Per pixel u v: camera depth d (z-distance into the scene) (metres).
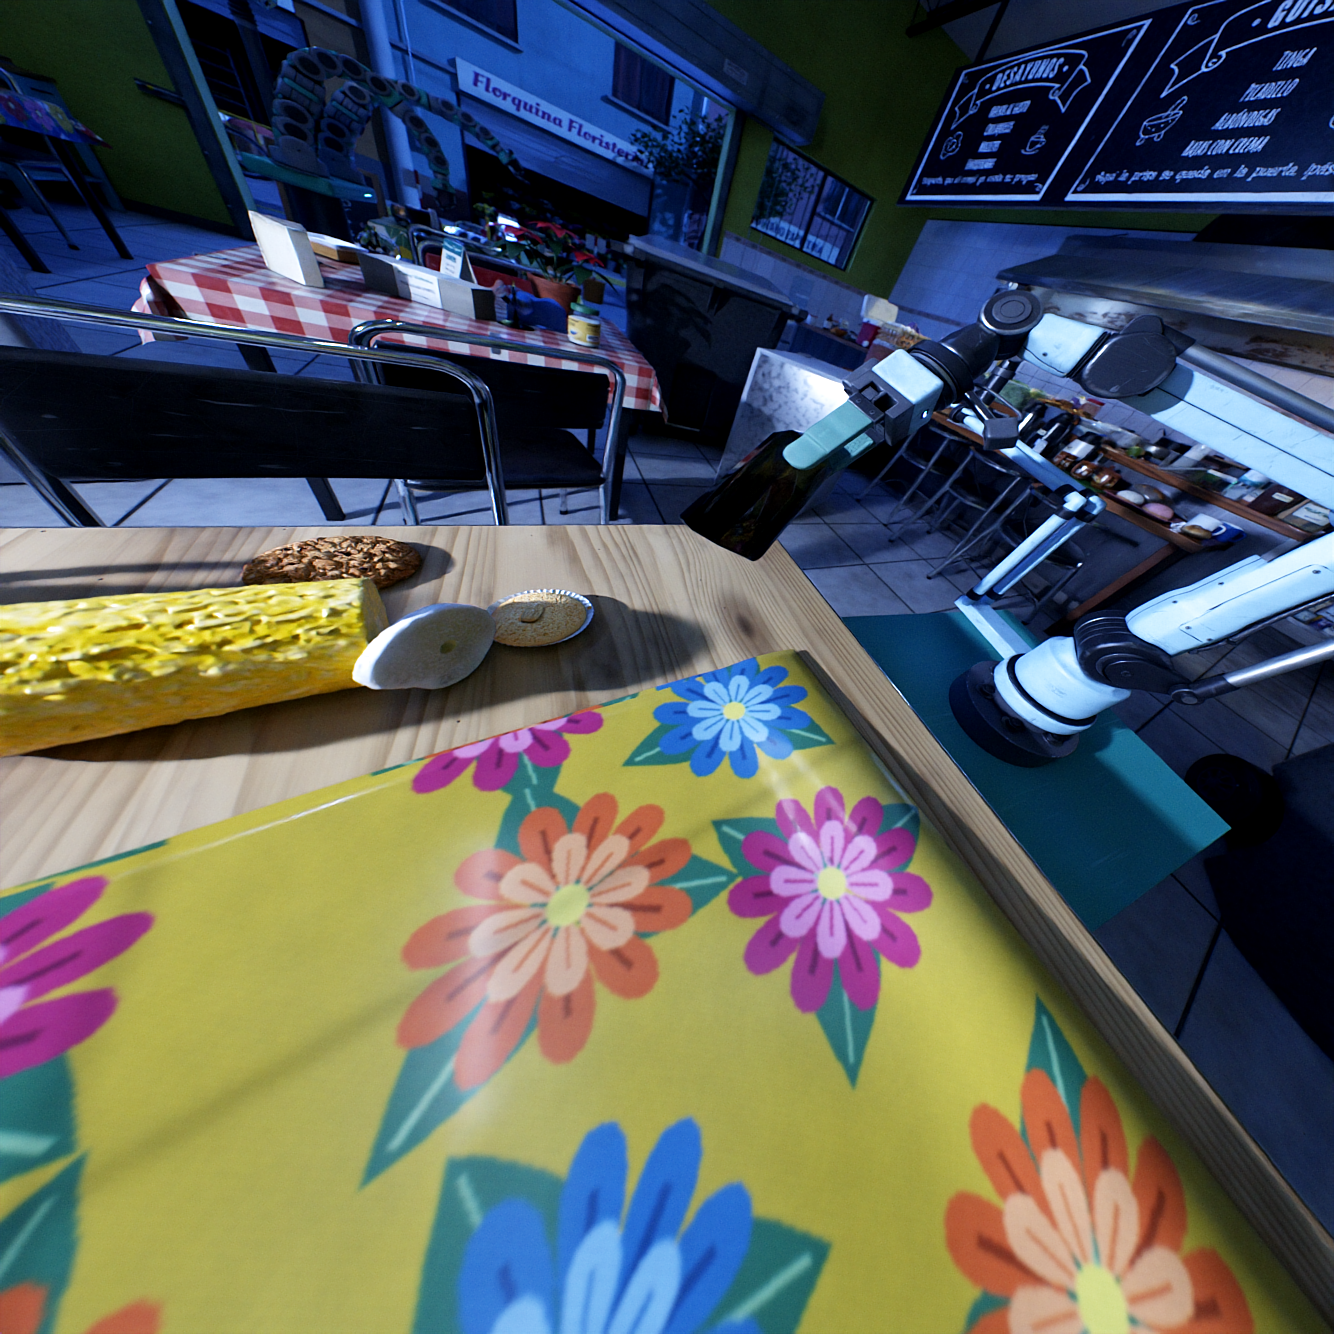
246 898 0.168
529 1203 0.134
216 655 0.188
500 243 1.184
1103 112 2.297
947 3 3.681
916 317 5.540
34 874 0.159
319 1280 0.116
